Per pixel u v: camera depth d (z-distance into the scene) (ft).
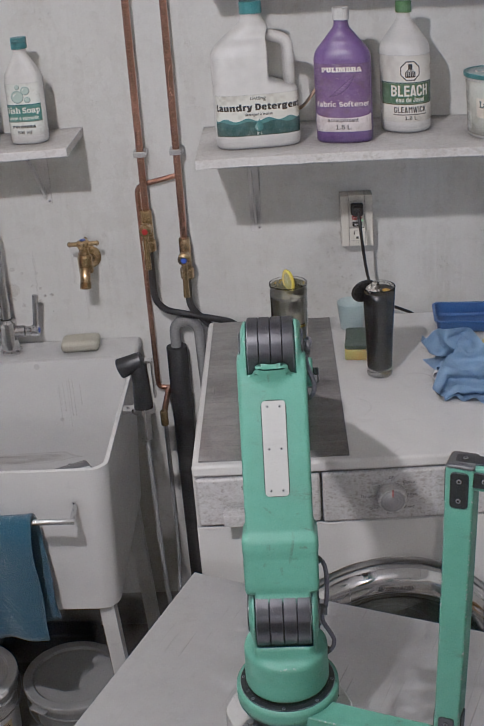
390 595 5.914
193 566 8.639
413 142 6.404
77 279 7.731
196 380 8.071
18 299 7.813
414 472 5.701
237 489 5.777
